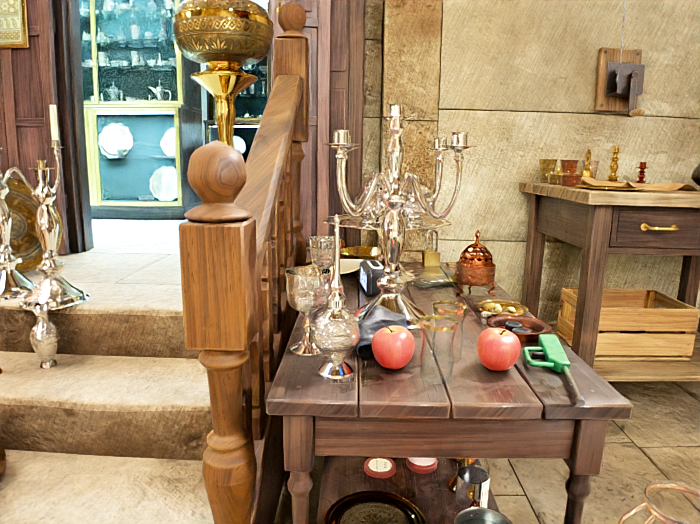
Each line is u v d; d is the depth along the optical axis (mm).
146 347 1547
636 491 1411
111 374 1420
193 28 1598
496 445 704
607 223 1532
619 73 1943
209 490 844
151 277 1922
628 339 1763
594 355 1619
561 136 2119
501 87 2090
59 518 1050
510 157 2142
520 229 2204
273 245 1288
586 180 1867
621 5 2008
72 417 1269
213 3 1581
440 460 1307
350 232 2340
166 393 1316
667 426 1774
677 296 2182
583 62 2057
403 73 2082
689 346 1764
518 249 2222
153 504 1111
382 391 692
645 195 1474
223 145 750
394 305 967
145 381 1382
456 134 830
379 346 744
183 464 1267
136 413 1263
